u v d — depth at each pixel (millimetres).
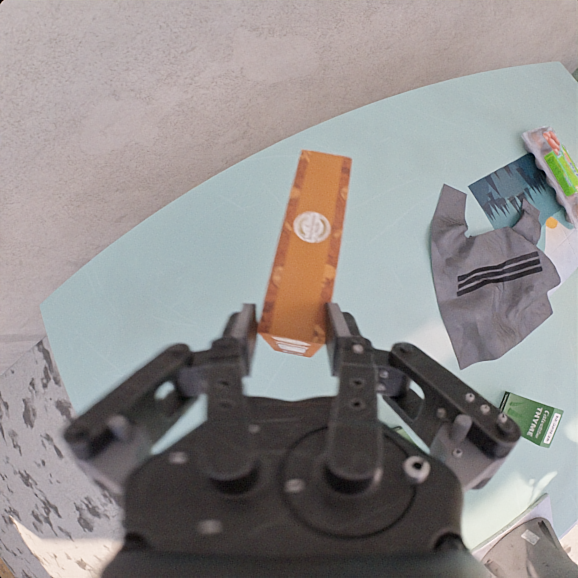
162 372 87
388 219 480
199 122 739
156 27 385
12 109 328
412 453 58
